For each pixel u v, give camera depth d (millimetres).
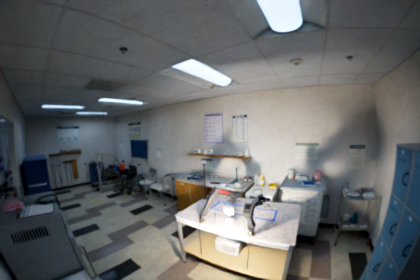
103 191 4657
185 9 802
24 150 2707
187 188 3379
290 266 1716
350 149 2235
